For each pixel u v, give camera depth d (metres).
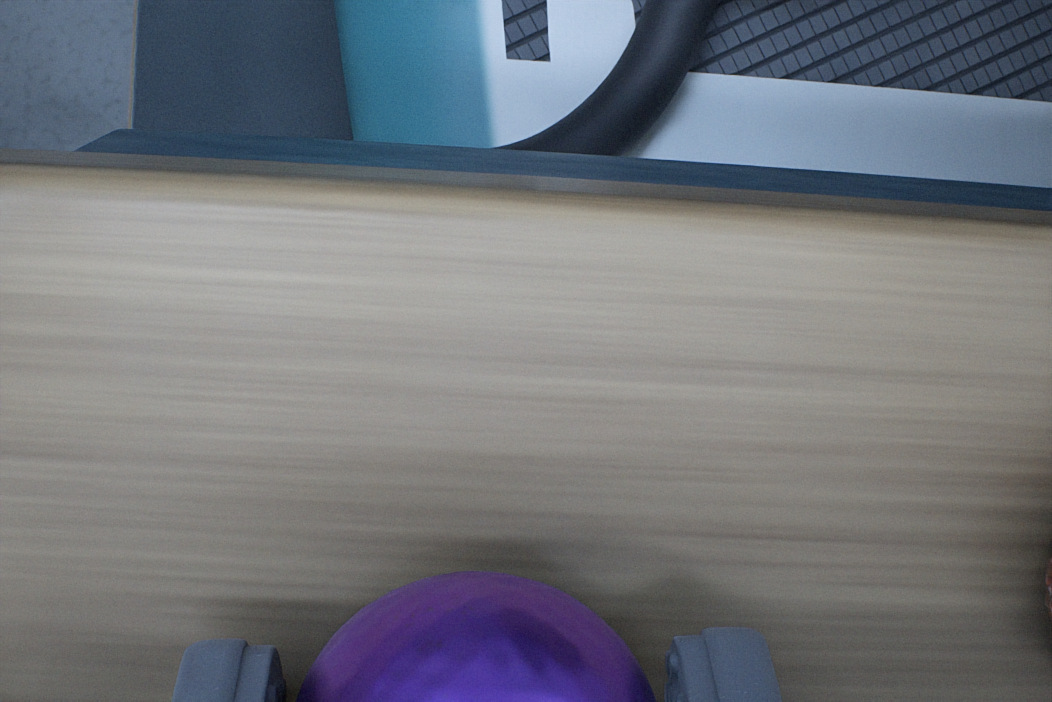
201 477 0.226
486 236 0.225
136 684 0.230
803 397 0.232
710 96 0.660
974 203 0.318
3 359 0.222
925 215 0.233
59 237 0.220
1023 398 0.234
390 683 0.197
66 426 0.224
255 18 0.764
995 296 0.232
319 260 0.223
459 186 0.227
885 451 0.234
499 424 0.229
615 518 0.232
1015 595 0.239
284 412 0.226
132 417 0.224
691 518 0.233
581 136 0.636
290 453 0.227
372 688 0.198
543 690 0.196
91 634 0.228
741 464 0.232
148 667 0.230
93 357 0.223
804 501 0.234
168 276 0.222
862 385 0.232
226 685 0.202
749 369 0.230
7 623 0.227
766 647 0.211
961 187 0.359
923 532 0.236
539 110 0.657
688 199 0.230
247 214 0.222
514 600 0.205
